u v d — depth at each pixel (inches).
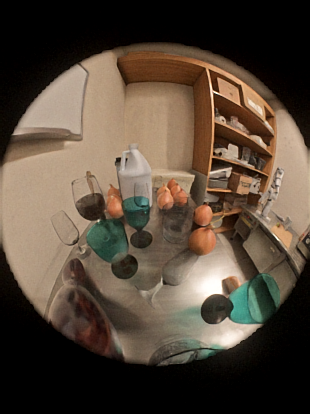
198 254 7.83
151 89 24.88
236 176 33.31
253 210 32.44
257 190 35.64
